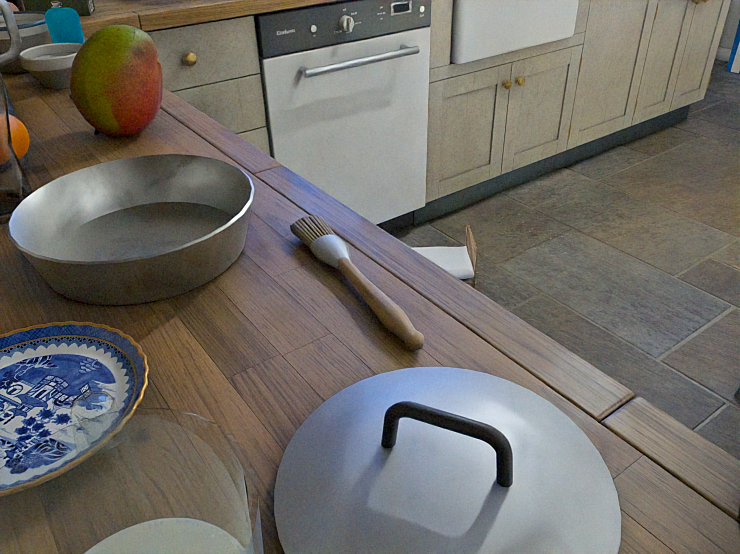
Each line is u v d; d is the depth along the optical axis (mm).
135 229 580
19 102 922
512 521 299
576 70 2504
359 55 1854
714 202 2541
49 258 457
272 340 452
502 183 2641
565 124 2619
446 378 392
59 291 497
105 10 1485
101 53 718
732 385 1675
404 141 2111
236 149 753
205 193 615
